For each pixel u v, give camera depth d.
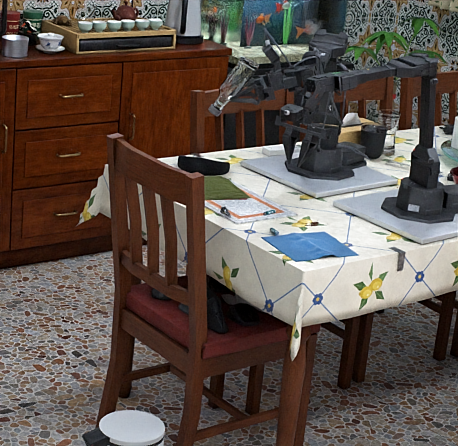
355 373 4.126
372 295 3.142
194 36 5.065
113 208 3.374
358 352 4.101
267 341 3.334
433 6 5.906
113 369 3.545
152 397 3.894
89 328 4.340
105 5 5.132
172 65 4.907
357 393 4.057
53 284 4.685
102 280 4.770
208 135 5.130
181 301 3.203
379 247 3.192
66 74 4.621
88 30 4.703
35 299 4.535
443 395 4.103
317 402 3.969
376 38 5.947
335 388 4.077
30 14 4.813
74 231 4.874
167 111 4.960
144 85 4.851
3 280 4.675
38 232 4.767
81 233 4.898
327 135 3.131
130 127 4.874
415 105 6.086
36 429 3.631
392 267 3.165
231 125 5.285
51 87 4.595
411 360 4.342
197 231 3.075
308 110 3.147
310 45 3.480
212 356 3.230
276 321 3.390
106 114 4.789
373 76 3.211
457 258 3.318
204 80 5.025
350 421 3.867
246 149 3.957
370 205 3.468
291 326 3.121
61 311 4.455
